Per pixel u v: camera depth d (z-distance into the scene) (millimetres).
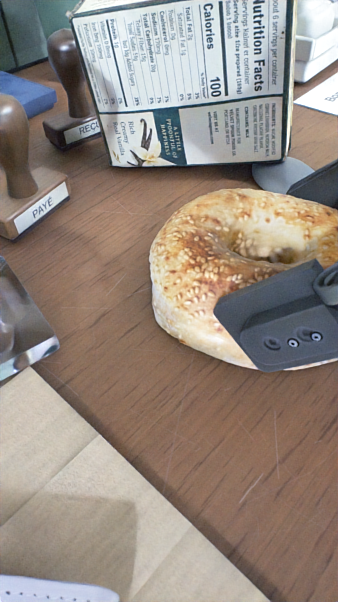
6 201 222
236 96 221
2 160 205
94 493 133
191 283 157
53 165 277
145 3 197
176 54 210
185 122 234
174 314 160
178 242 167
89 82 230
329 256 162
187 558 120
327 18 328
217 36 202
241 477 138
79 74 263
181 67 214
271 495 134
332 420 150
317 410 153
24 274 208
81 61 223
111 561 120
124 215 237
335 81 343
